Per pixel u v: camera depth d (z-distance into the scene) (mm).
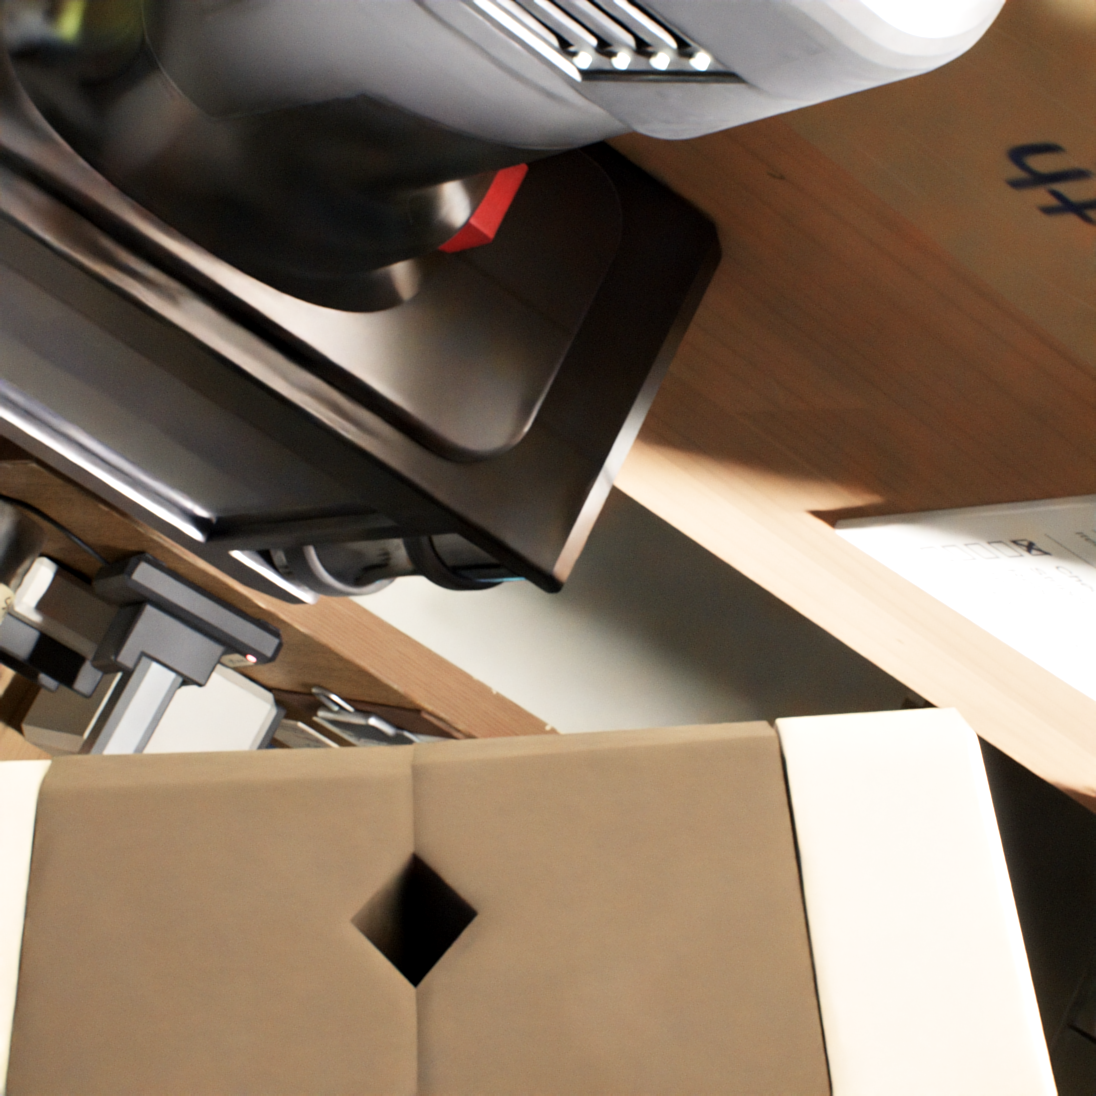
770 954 71
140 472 481
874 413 488
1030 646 558
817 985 71
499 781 76
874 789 75
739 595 1840
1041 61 346
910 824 74
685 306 438
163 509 490
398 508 426
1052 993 3189
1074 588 513
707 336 492
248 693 1930
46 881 74
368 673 1715
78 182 386
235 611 1710
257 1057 69
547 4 290
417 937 76
